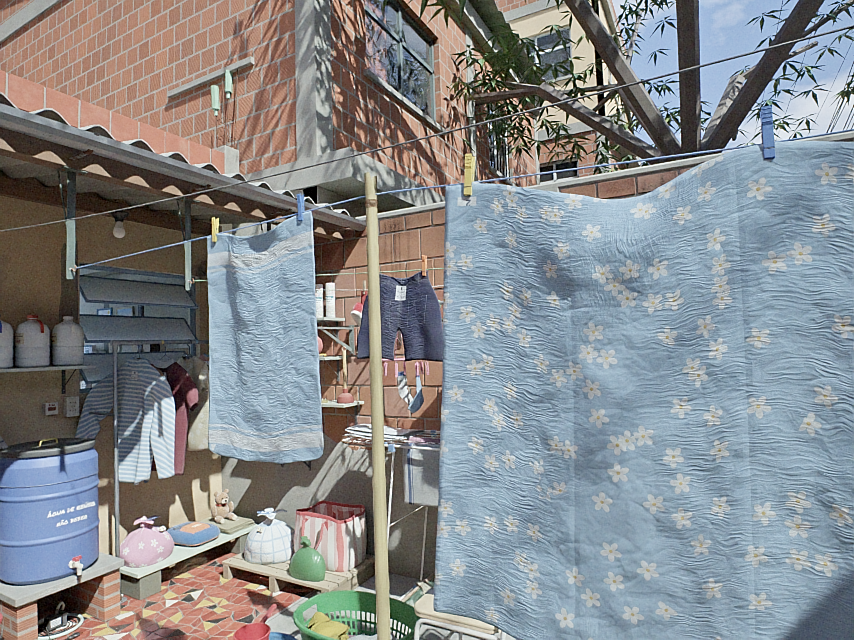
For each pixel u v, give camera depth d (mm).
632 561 1005
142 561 3089
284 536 3326
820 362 875
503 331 1153
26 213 2983
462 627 1851
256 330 1509
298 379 1436
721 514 934
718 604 928
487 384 1165
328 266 3637
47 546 2560
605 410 1024
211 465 4026
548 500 1096
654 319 990
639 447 996
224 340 1600
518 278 1133
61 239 3147
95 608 2812
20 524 2528
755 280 920
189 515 3830
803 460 884
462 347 1191
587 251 1036
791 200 896
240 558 3352
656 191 1019
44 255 3059
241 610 2878
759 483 908
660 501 982
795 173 896
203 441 3417
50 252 3089
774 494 899
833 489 861
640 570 997
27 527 2532
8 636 2449
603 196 2753
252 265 1520
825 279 872
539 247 1098
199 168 2323
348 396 3346
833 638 867
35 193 2983
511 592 1124
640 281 996
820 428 874
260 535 3284
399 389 3145
